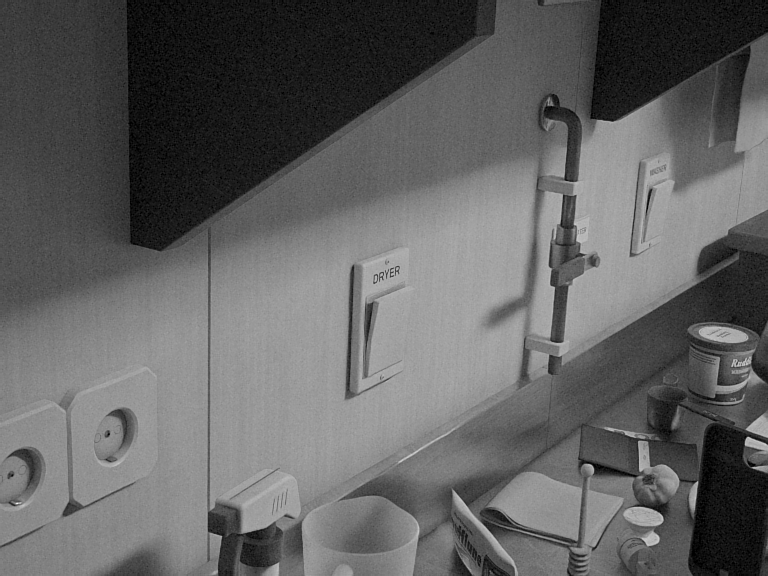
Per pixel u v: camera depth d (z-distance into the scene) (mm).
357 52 735
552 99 1351
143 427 909
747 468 1162
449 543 1258
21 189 787
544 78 1337
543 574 1209
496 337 1366
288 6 755
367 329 1127
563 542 1269
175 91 820
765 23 1316
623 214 1587
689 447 1497
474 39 695
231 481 1026
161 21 814
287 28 759
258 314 1012
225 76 794
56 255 822
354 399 1155
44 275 817
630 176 1581
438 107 1174
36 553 861
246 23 776
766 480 1150
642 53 1397
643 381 1697
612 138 1513
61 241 823
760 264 1799
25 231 797
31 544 856
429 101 1159
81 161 824
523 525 1287
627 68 1411
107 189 848
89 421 862
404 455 1211
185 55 809
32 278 809
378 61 728
